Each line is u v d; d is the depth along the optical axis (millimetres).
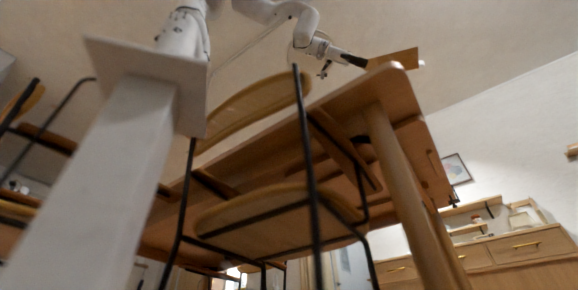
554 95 2381
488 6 2116
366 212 632
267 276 3289
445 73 2603
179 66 503
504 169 2327
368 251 708
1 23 2135
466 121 2750
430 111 2997
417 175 958
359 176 710
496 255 1756
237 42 2305
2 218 569
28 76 2524
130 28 2189
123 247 353
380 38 2306
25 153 408
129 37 2249
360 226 683
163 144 488
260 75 2574
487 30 2271
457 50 2412
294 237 732
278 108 662
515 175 2256
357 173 718
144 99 481
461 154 2613
